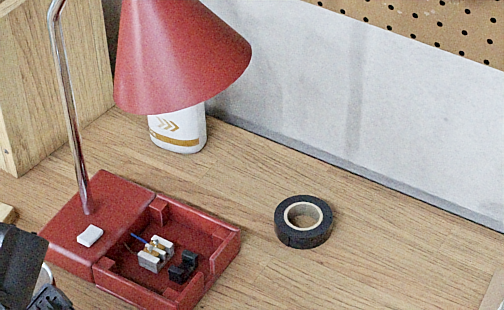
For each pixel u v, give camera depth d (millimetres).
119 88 919
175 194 1239
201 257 1167
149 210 1189
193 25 890
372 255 1174
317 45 1188
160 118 1250
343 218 1211
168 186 1247
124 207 1178
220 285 1148
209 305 1130
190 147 1272
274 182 1250
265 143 1293
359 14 1094
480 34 1029
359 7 1088
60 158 1281
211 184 1249
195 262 1149
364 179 1251
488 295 1130
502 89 1091
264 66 1254
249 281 1152
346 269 1161
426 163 1216
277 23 1198
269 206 1224
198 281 1111
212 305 1130
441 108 1151
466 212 1233
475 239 1187
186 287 1102
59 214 1172
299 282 1150
